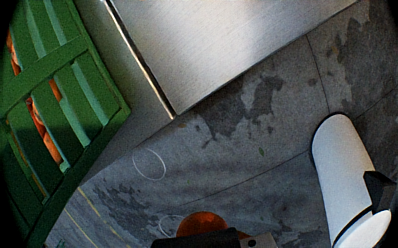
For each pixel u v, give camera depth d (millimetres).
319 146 869
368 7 598
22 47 117
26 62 121
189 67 202
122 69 220
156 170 1345
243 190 1242
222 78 199
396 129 771
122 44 207
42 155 121
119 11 191
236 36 178
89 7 194
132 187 1509
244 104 1000
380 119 800
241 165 1161
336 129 797
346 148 680
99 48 215
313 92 880
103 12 194
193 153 1203
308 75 855
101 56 219
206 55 193
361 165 569
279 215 1279
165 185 1390
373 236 416
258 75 922
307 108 923
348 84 803
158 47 200
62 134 147
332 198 630
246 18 169
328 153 768
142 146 1283
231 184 1241
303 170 1079
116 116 214
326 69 814
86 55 200
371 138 867
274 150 1069
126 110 232
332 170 694
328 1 139
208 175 1251
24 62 118
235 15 170
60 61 161
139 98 231
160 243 113
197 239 113
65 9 180
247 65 187
